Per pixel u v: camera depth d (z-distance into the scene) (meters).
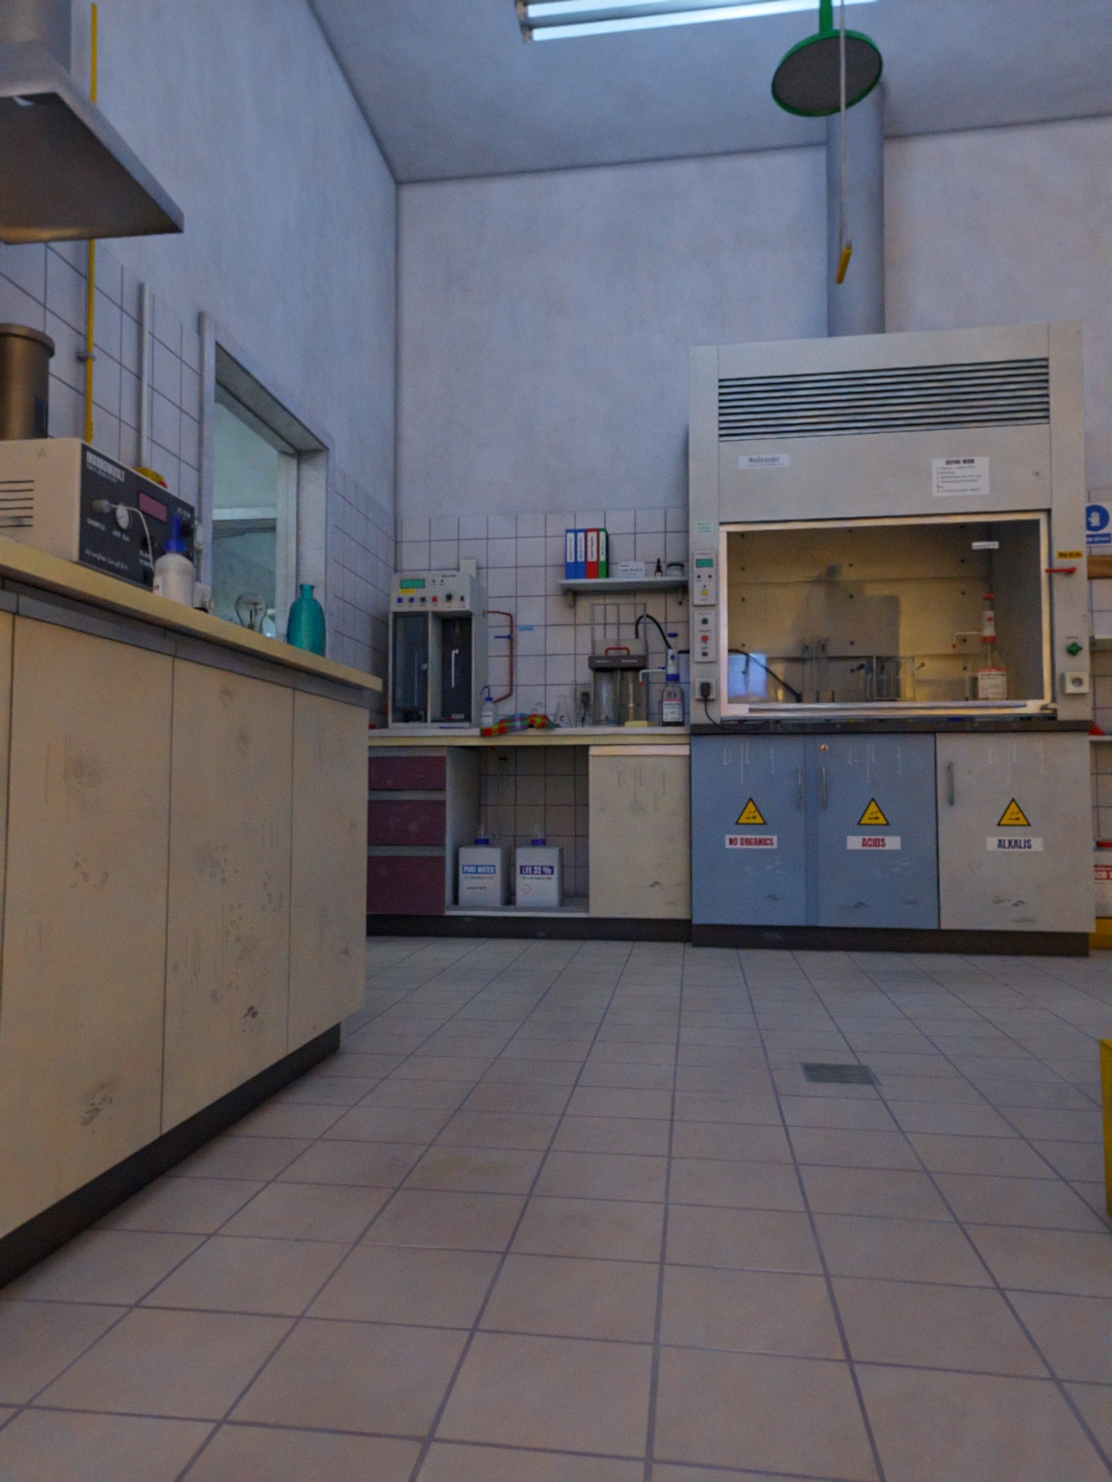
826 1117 1.849
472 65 4.275
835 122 4.397
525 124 4.639
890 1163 1.620
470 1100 1.946
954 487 3.801
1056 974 3.352
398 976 3.281
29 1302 1.186
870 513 3.840
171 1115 1.487
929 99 4.491
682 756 4.040
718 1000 2.896
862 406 4.536
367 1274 1.245
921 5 3.971
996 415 3.804
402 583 4.473
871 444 3.854
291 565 4.020
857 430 3.874
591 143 4.771
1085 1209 1.451
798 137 4.734
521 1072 2.142
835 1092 2.004
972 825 3.735
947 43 4.168
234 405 3.555
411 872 4.172
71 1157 1.253
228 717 1.671
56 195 2.041
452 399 4.980
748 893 3.836
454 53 4.208
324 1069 2.169
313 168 3.970
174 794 1.498
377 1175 1.565
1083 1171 1.596
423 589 4.459
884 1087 2.041
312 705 2.037
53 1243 1.311
